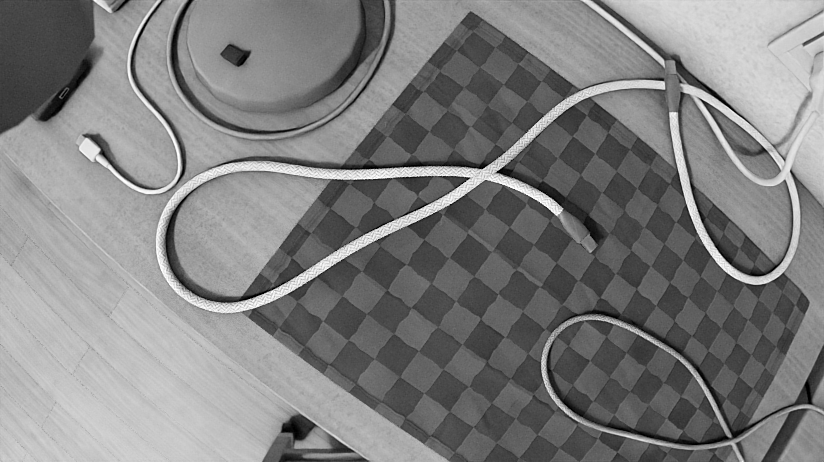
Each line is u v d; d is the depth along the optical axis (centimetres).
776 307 39.6
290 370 36.9
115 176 37.4
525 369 37.8
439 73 39.5
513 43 40.3
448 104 39.4
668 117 40.6
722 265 39.0
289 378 36.8
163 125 38.0
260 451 122.5
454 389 37.4
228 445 122.1
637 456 37.6
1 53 11.7
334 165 38.5
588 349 38.2
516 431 37.3
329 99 39.0
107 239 36.9
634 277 39.0
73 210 36.9
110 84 38.1
